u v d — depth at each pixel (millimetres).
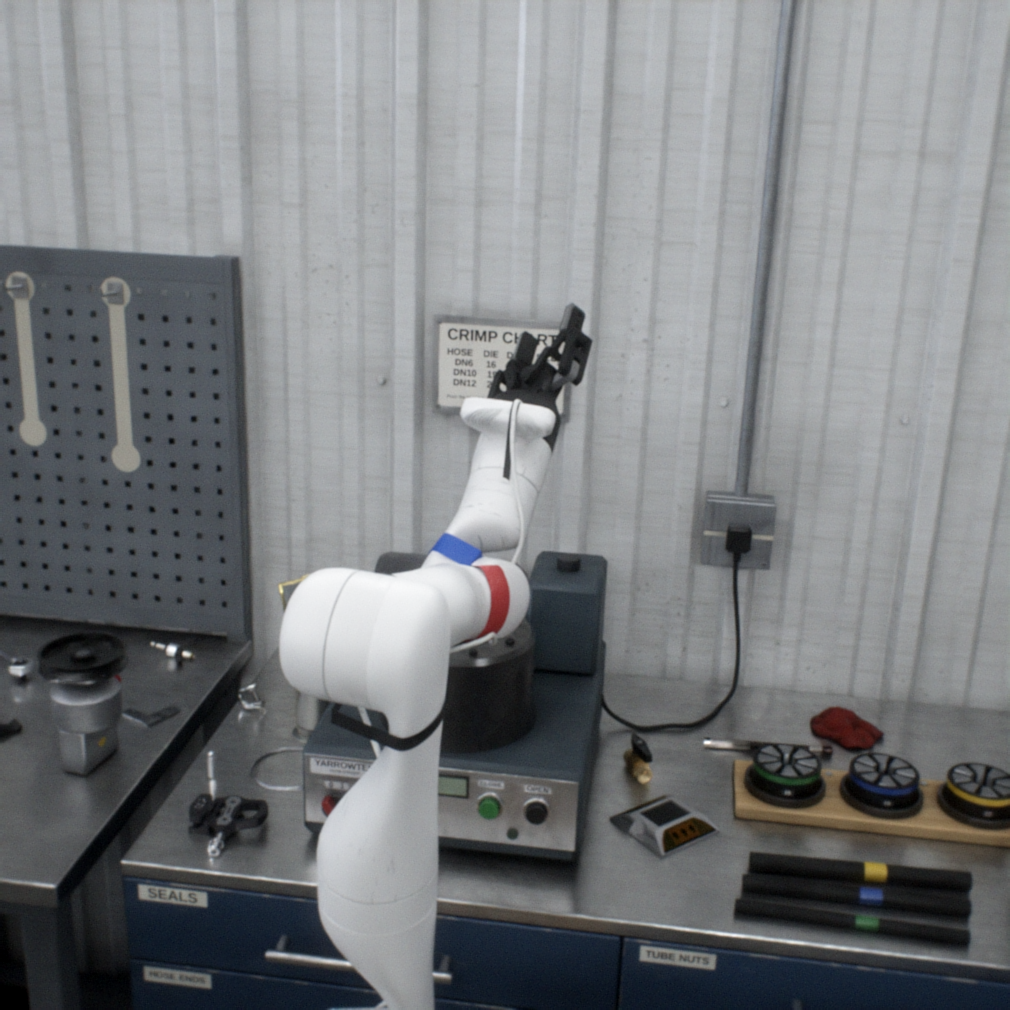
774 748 1719
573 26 1769
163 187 1922
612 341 1899
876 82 1737
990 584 1934
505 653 1520
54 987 1559
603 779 1729
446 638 874
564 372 1259
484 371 1916
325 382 1982
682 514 1961
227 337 1916
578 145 1801
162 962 1559
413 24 1779
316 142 1869
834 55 1734
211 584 2051
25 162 1940
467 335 1902
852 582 1956
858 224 1798
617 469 1960
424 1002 1006
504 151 1835
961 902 1470
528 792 1500
